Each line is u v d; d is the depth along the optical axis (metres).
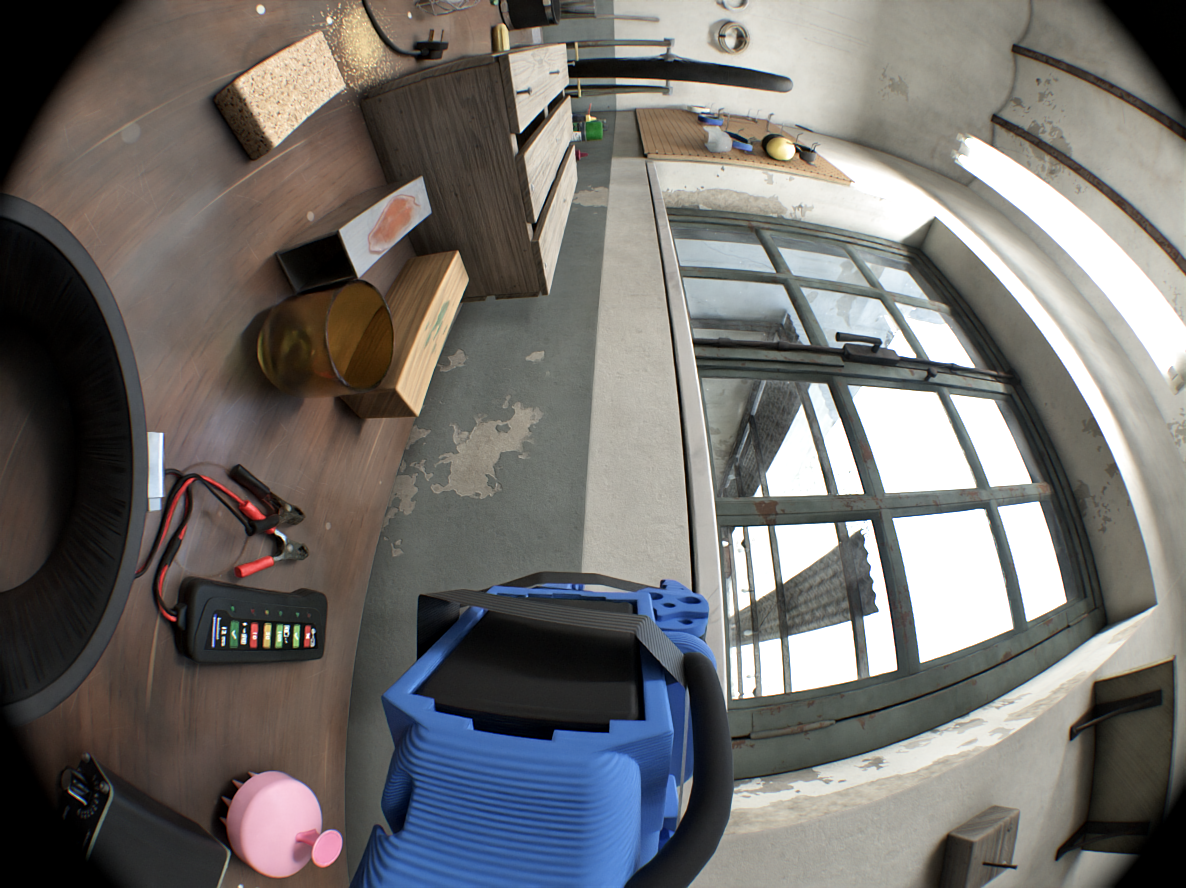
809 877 0.163
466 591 0.055
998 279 0.686
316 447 0.258
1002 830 0.104
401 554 0.340
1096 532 0.391
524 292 0.453
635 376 0.454
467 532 0.352
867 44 0.919
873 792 0.212
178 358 0.122
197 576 0.132
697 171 0.947
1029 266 0.806
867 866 0.155
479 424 0.421
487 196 0.333
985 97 0.850
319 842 0.105
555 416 0.423
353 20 0.149
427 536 0.350
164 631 0.098
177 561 0.119
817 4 0.813
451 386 0.455
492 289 0.446
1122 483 0.323
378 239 0.227
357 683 0.268
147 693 0.071
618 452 0.398
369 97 0.214
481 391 0.447
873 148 1.447
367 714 0.253
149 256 0.084
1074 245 0.442
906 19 0.691
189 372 0.131
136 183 0.056
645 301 0.534
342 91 0.189
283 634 0.183
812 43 1.018
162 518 0.112
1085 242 0.405
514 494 0.373
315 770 0.183
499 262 0.411
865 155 1.282
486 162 0.299
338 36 0.146
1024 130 0.753
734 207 1.041
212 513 0.151
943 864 0.124
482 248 0.391
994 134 1.016
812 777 0.297
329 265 0.237
